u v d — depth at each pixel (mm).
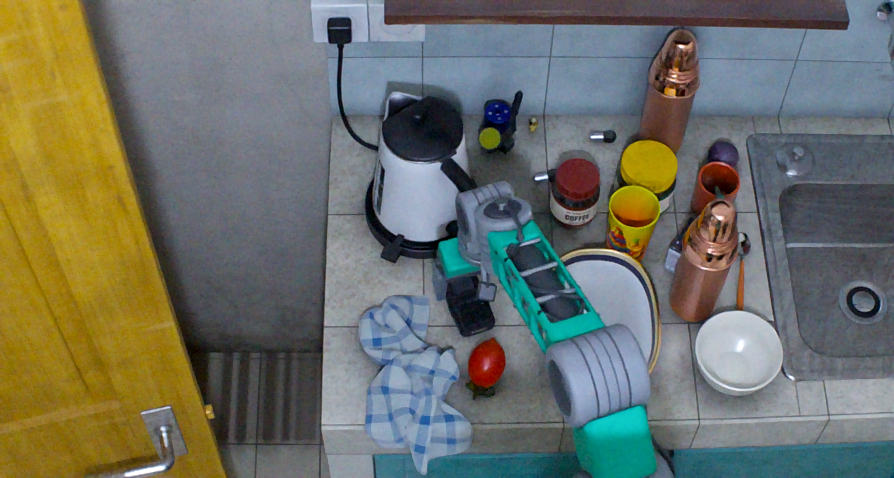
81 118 1292
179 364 1737
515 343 2159
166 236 2711
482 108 2380
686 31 2151
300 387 3089
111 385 1762
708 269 2037
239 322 3013
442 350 2149
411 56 2257
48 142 1306
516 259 1716
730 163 2311
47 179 1353
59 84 1243
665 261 2248
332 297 2193
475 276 2192
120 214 1438
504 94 2349
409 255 2229
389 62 2268
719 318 2126
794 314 2198
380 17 2117
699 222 2003
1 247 1435
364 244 2248
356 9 2099
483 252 1782
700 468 2256
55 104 1264
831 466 2278
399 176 2103
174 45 2223
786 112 2407
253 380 3094
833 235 2467
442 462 2177
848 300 2424
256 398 3071
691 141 2380
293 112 2387
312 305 2957
